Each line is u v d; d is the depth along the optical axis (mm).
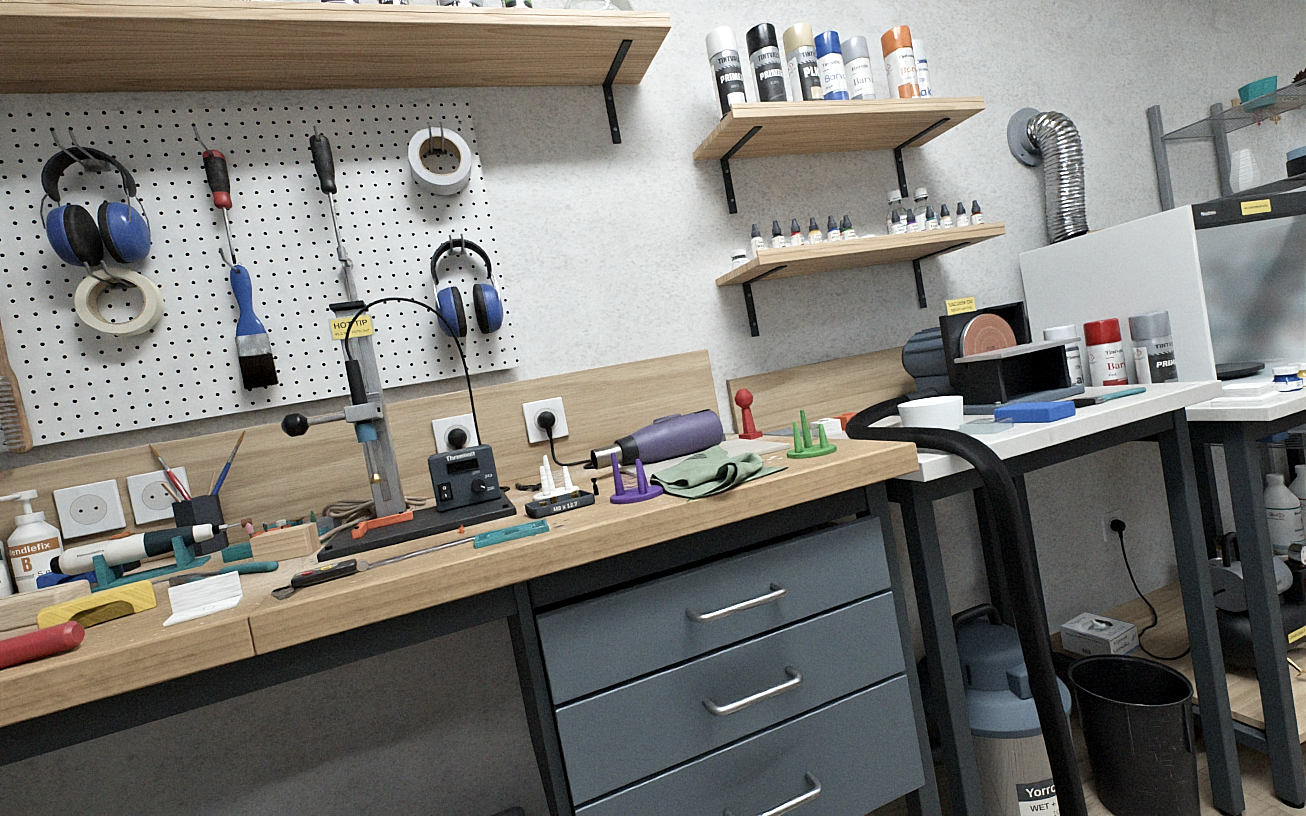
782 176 1460
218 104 1085
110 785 1013
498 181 1242
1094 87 1818
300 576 619
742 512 717
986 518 1552
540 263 1266
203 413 1047
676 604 717
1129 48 1872
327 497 1106
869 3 1556
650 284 1345
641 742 699
